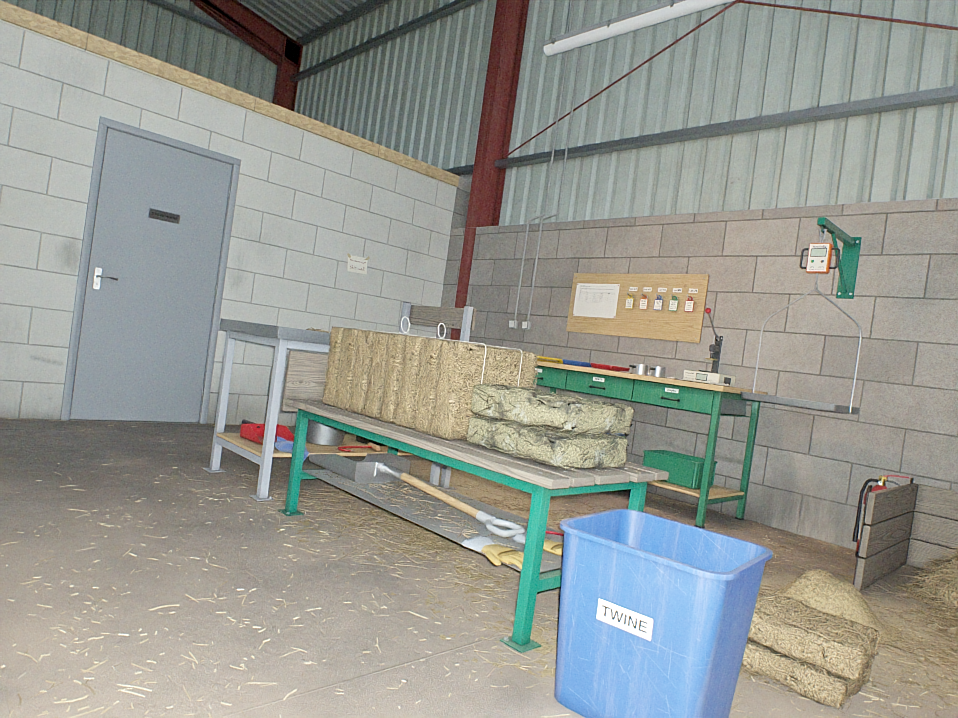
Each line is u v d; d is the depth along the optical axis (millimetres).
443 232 6526
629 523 1865
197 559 2216
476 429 2243
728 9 4907
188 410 4958
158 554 2208
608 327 5078
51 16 7930
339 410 2762
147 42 8727
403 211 6158
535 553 1881
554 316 5505
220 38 9393
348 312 5857
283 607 1933
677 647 1396
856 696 1834
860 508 3588
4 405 4125
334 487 3540
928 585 3001
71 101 4202
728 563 1685
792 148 4472
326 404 2924
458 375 2308
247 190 5094
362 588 2170
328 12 9272
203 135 4814
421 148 7599
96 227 4390
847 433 3800
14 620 1612
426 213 6351
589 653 1537
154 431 4438
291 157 5319
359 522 2946
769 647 1868
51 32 4063
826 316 3943
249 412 5302
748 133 4719
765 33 4712
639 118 5438
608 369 4685
